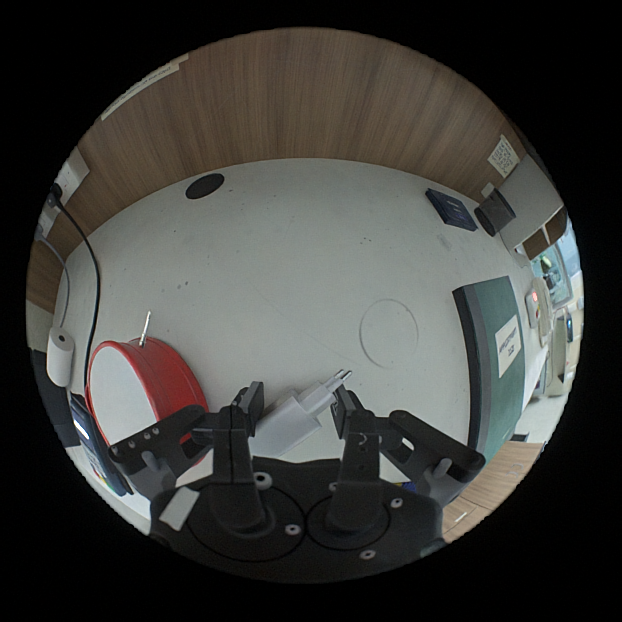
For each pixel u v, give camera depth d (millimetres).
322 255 163
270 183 189
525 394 127
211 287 146
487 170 156
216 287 147
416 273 167
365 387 132
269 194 183
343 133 173
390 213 190
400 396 131
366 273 161
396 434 63
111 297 132
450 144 143
